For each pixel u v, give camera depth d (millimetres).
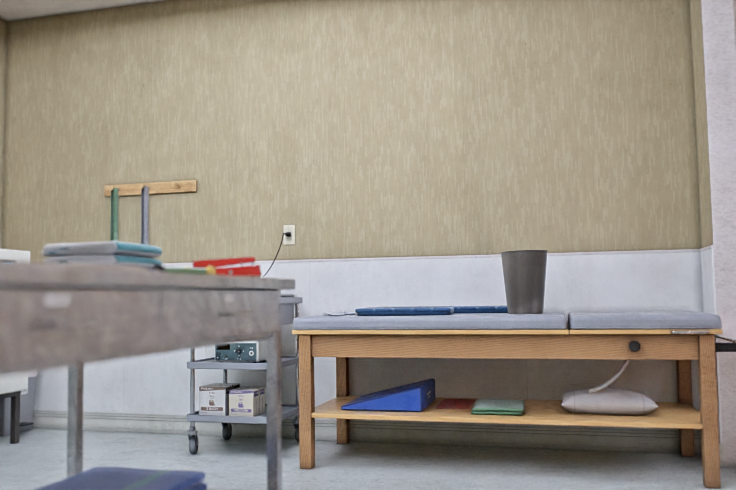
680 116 3785
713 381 3019
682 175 3763
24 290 1010
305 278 4237
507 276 3468
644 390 3733
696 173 3747
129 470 1867
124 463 3602
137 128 4595
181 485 1728
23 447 4019
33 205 4754
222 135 4442
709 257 3486
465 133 4065
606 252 3823
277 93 4368
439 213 4072
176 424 4375
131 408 4466
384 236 4143
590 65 3917
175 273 1360
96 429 4505
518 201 3966
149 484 1720
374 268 4137
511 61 4026
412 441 4005
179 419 4371
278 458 1902
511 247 3959
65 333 1092
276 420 1904
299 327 3482
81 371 2083
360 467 3461
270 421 1908
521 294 3406
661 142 3800
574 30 3951
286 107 4348
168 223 4495
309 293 4225
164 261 4485
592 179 3876
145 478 1778
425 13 4169
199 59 4517
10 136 4836
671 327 3063
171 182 4491
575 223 3883
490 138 4028
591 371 3805
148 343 1313
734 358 3372
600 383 3790
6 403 4364
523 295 3403
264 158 4362
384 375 4081
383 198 4159
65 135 4727
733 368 3370
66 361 1113
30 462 3643
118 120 4634
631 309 3775
